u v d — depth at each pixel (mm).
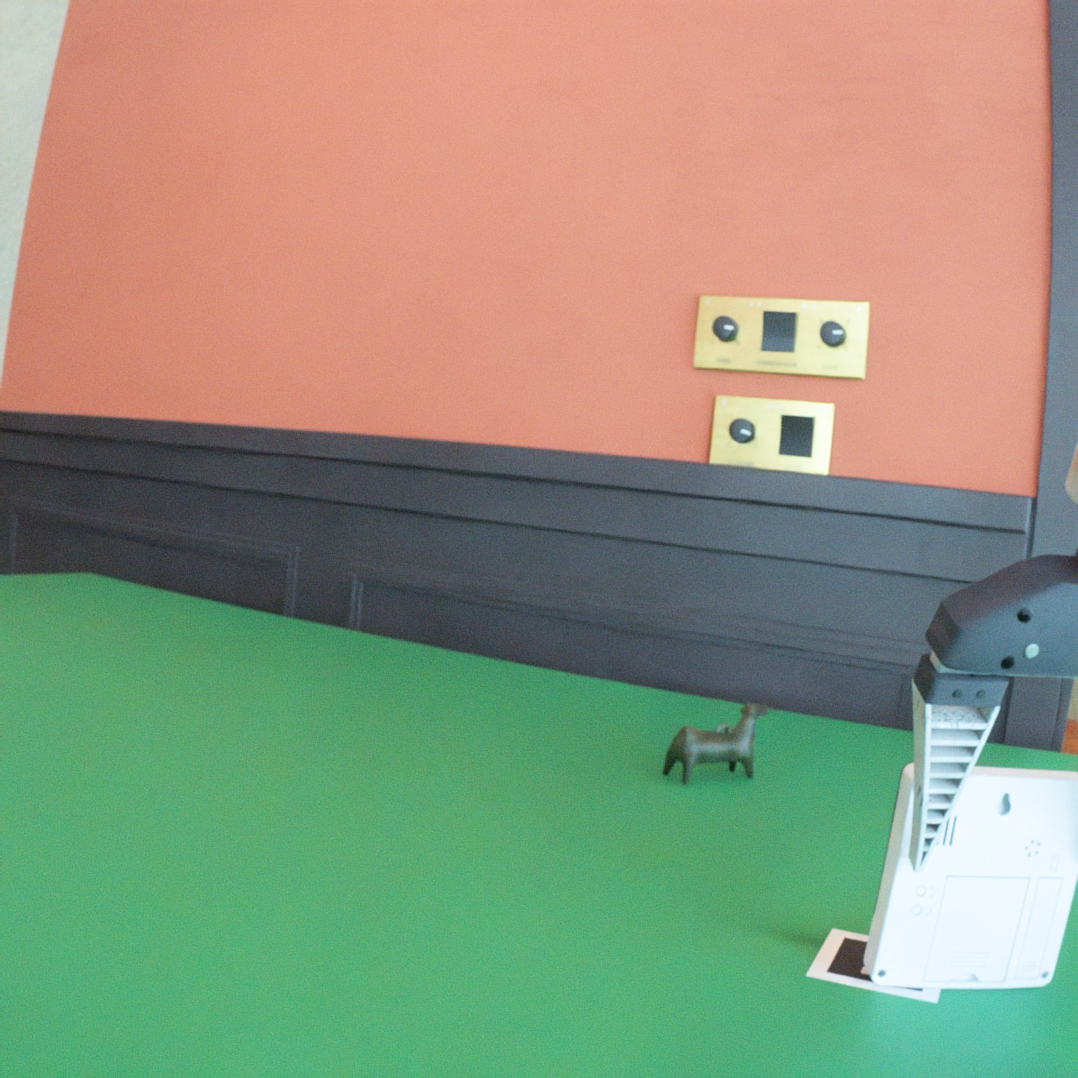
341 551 1584
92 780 608
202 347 1750
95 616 1210
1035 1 1082
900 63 1172
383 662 1161
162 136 1837
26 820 518
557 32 1414
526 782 744
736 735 805
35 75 2096
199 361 1753
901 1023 398
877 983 434
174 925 429
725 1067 359
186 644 1115
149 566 1809
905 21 1166
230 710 847
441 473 1481
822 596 1225
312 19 1654
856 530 1194
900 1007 413
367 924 465
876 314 1195
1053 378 1082
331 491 1580
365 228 1576
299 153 1652
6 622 1081
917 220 1168
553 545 1405
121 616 1237
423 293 1518
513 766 784
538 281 1423
